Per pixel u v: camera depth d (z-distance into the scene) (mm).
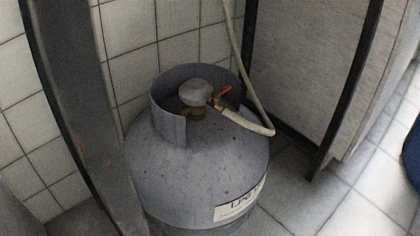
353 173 933
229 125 561
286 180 915
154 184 514
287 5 743
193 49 801
